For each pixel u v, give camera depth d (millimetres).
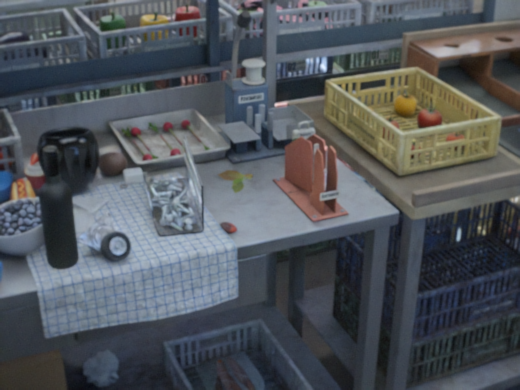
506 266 2806
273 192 2044
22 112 2225
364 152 2243
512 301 2438
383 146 2243
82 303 1723
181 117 2402
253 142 2227
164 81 2908
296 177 2027
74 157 1945
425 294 2268
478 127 2242
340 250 2579
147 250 1803
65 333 1738
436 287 2572
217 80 2489
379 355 2538
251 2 2654
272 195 2031
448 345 2409
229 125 2243
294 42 2568
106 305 1746
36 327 1730
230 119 2279
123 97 2321
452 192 2006
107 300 1742
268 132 2213
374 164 2181
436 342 2384
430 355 2396
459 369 2466
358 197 2024
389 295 2346
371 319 2112
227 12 2803
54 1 1910
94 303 1734
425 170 2150
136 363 2522
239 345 2528
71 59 2365
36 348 1752
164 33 2444
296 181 2032
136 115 2360
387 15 2708
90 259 1770
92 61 2345
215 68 2466
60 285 1692
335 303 2681
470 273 2877
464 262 2698
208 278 1813
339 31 2612
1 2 1884
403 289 2118
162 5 5839
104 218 1775
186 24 2452
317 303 2799
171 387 2429
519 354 2556
